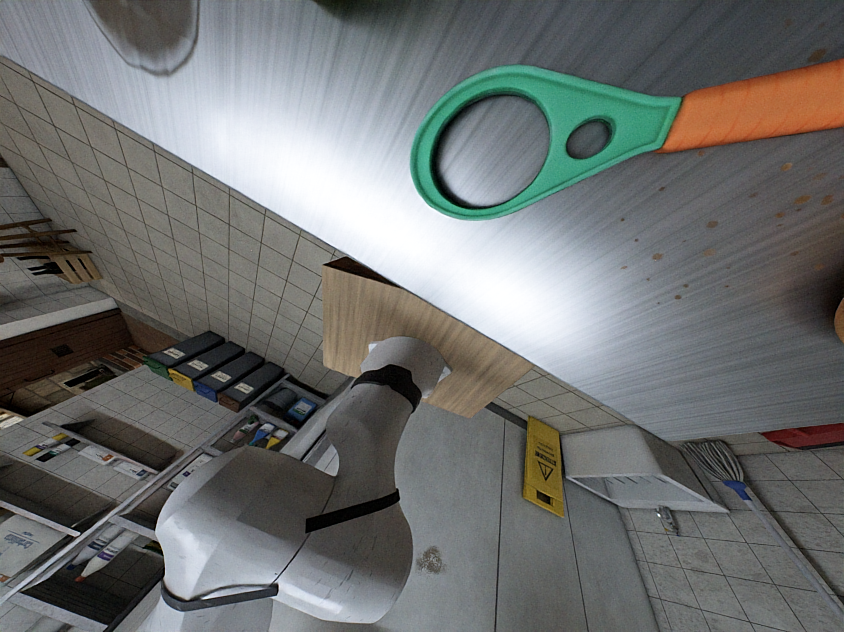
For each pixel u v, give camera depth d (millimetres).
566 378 180
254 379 2109
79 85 141
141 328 2790
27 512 1276
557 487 1322
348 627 669
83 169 1329
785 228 92
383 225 142
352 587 199
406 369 393
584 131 91
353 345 534
